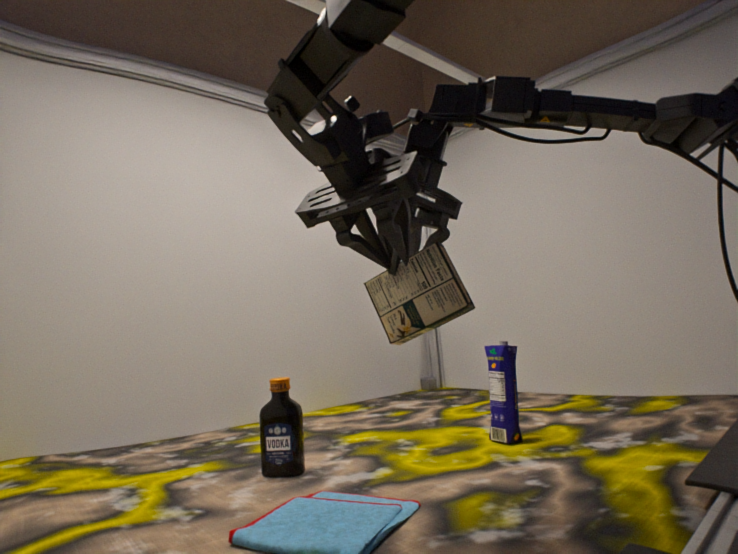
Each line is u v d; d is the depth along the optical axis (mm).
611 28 1279
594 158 1161
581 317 1178
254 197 1199
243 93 1176
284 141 1286
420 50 1092
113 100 999
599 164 1151
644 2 1197
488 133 1415
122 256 972
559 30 1418
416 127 537
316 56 363
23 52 868
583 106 497
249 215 1182
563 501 484
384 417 1061
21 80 871
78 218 924
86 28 1071
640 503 440
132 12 1154
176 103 1097
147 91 1054
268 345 1164
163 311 1011
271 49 1430
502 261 1363
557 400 1123
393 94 1766
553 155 1249
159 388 983
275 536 435
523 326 1305
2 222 825
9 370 800
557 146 1241
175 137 1085
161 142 1061
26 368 821
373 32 334
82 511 521
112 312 944
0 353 794
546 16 1453
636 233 1078
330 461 726
